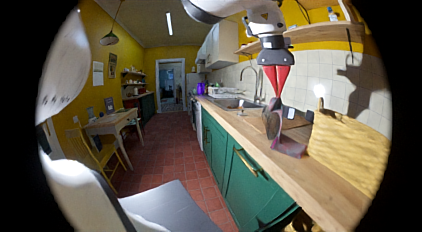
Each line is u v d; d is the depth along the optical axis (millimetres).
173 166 1278
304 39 364
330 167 123
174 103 5776
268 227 220
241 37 1126
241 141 346
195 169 1265
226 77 1763
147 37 2144
